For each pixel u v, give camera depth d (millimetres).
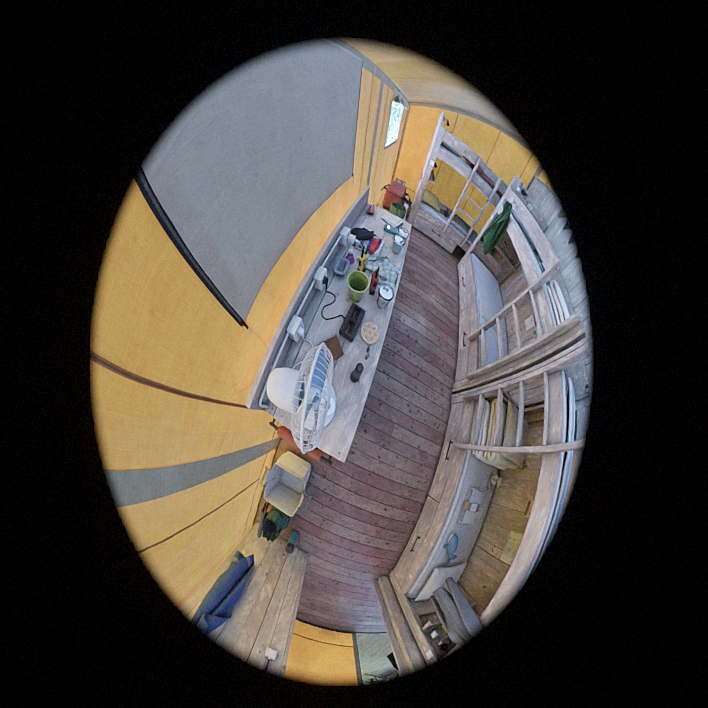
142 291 102
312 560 1121
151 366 162
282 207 423
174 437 254
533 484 418
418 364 1686
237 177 209
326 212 746
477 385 1205
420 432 1513
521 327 1121
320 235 810
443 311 1889
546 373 347
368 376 744
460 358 1625
